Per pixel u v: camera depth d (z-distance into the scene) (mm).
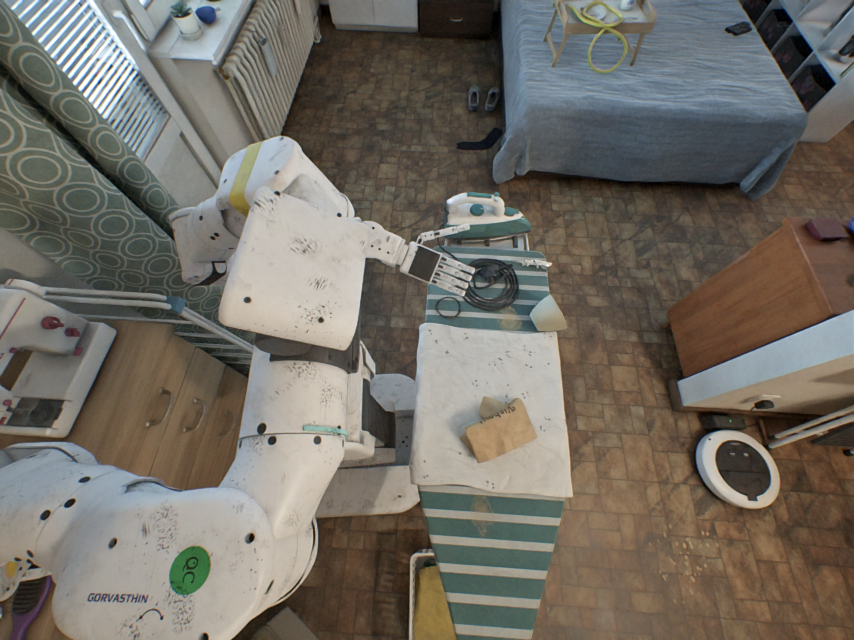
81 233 863
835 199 2392
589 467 1667
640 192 2409
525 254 1093
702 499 1612
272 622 1194
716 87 2060
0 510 311
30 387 891
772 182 2268
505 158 2238
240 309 247
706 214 2330
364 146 2584
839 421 1398
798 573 1494
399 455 1480
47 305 857
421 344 963
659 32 2315
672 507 1597
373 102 2798
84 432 909
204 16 1621
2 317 773
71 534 292
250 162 477
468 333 974
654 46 2246
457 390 909
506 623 710
